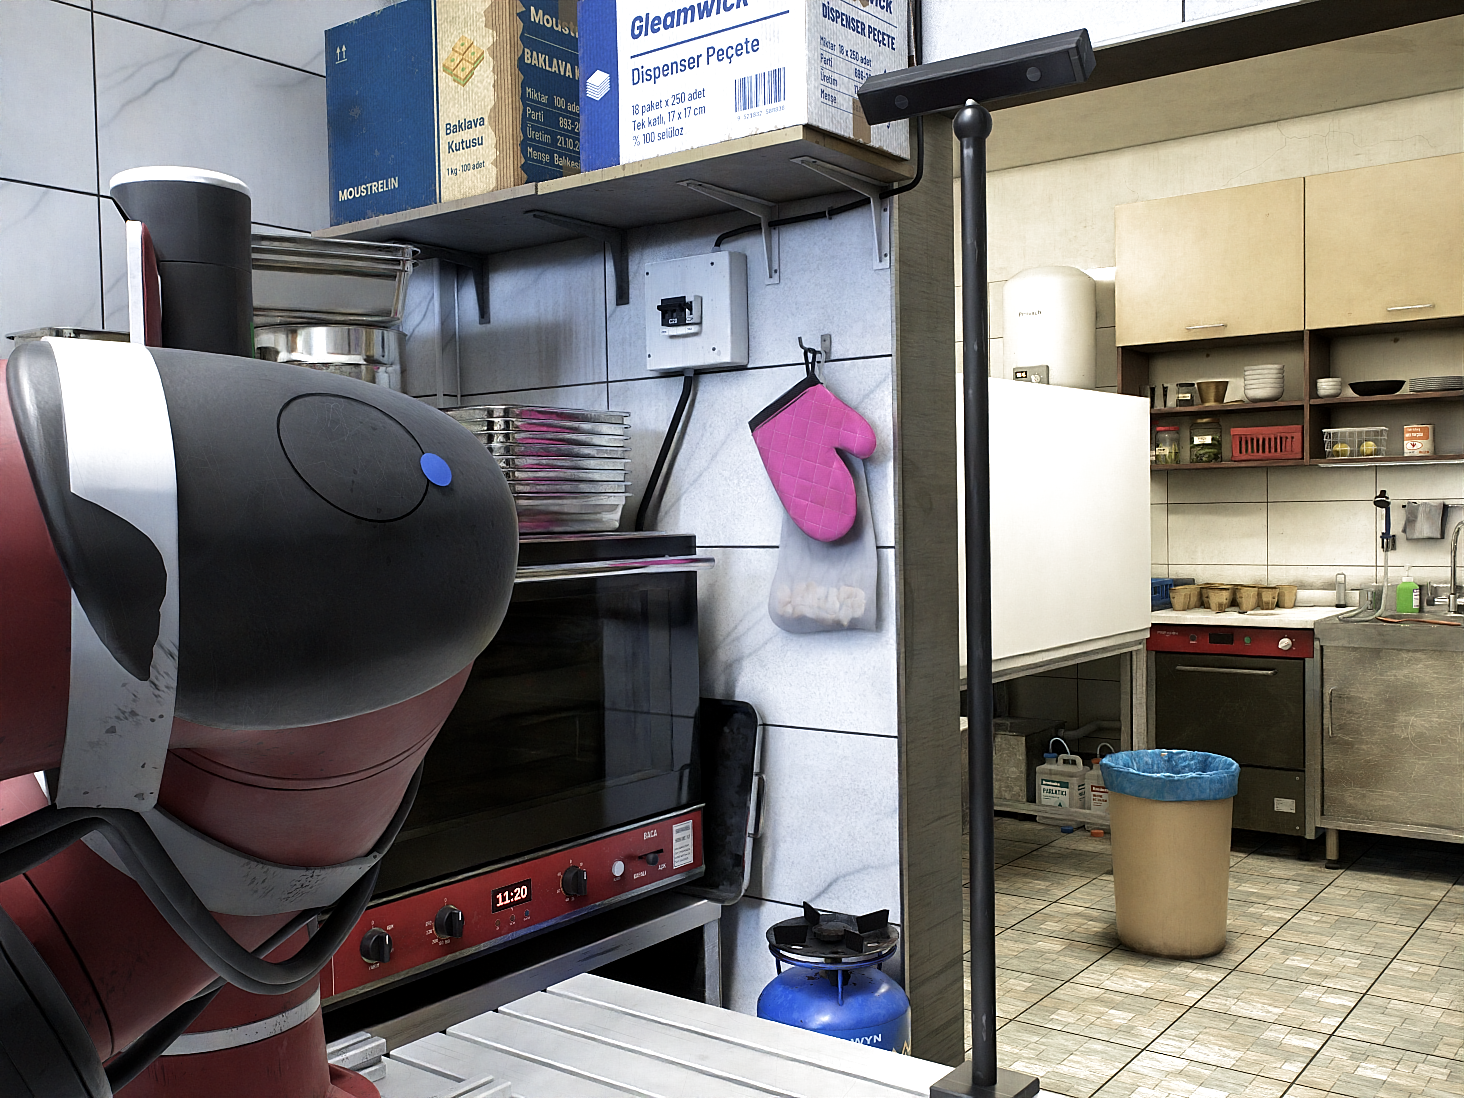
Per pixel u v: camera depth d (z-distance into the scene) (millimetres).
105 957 326
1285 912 4266
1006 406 3779
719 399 2359
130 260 737
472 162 2263
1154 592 5717
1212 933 3859
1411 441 4963
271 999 841
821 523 2179
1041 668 3997
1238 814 4955
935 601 2259
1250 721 4912
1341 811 4717
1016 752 5541
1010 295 5684
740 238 2319
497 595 299
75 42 2238
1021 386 3848
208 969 354
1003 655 3778
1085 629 4195
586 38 2108
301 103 2581
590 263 2525
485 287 2688
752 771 2283
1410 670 4569
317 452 267
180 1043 816
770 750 2325
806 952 2020
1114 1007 3493
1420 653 4548
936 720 2265
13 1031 288
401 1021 1789
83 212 2251
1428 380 4885
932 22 2086
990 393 3706
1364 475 5247
